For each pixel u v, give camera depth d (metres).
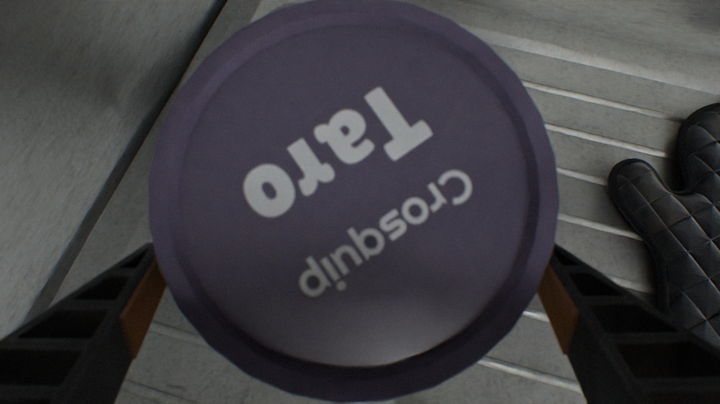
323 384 0.118
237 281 0.122
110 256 0.414
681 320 0.372
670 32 0.510
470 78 0.129
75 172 0.415
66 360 0.102
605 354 0.101
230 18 0.537
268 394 0.372
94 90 0.412
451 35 0.129
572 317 0.114
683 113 0.493
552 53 0.525
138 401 0.369
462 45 0.129
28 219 0.377
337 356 0.120
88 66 0.398
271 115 0.128
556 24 0.538
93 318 0.113
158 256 0.121
